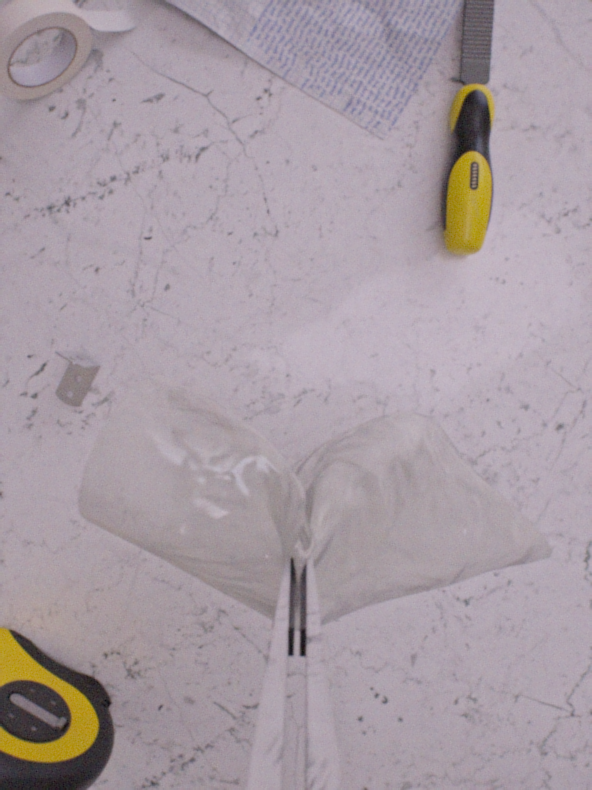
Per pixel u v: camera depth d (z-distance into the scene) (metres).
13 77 0.404
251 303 0.446
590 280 0.432
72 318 0.454
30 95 0.426
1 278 0.454
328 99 0.431
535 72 0.422
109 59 0.437
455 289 0.438
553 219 0.430
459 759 0.467
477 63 0.408
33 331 0.456
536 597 0.453
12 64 0.440
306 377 0.448
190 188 0.441
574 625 0.453
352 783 0.473
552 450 0.444
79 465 0.463
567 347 0.437
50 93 0.441
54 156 0.444
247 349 0.449
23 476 0.466
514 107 0.425
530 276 0.434
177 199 0.442
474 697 0.462
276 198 0.439
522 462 0.445
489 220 0.409
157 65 0.435
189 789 0.481
